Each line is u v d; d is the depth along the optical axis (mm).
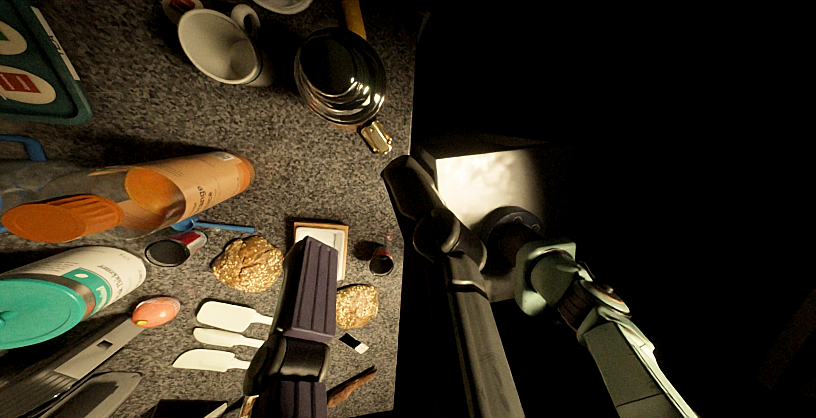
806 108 1711
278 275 505
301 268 80
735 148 1735
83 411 468
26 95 373
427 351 1868
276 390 57
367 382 651
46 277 383
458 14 1213
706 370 2449
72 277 394
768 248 1694
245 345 554
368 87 266
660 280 2033
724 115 1643
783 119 1714
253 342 545
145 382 539
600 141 1560
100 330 452
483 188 634
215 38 355
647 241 1545
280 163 450
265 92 413
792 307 2305
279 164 450
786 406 1400
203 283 496
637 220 1482
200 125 413
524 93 1385
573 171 663
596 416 2023
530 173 643
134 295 482
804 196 966
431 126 1355
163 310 467
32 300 381
